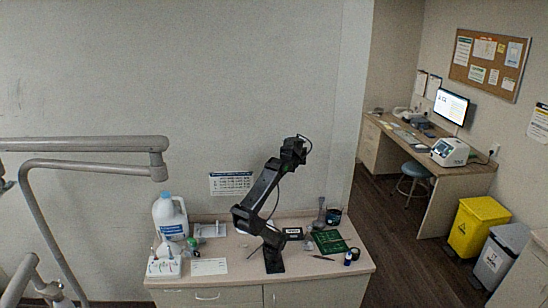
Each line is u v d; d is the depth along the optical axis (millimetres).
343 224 1632
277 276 1287
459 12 2705
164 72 1246
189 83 1284
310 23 1229
